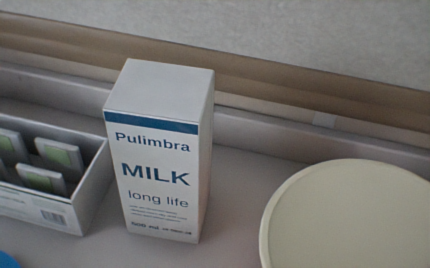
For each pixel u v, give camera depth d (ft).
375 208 1.256
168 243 1.488
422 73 1.390
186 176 1.233
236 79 1.566
